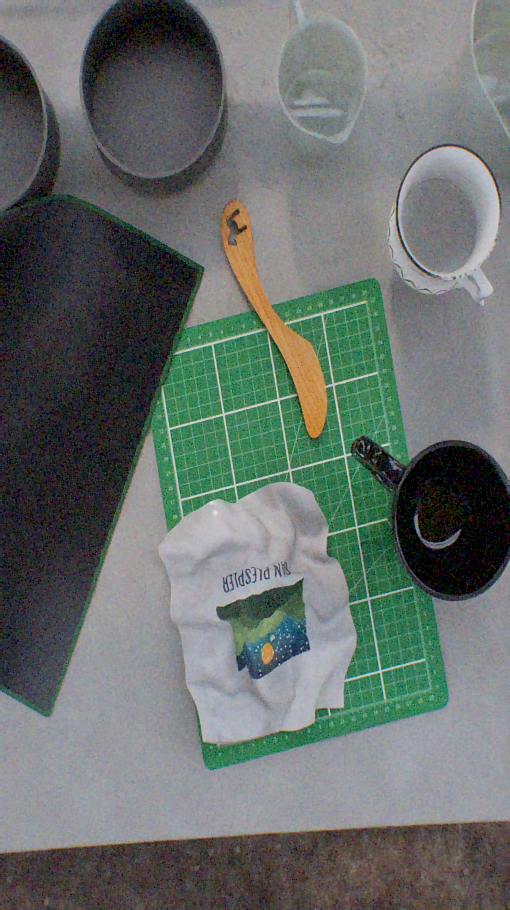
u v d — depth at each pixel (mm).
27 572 947
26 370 952
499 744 944
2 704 946
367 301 952
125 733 945
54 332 953
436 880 1792
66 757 945
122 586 948
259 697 939
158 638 947
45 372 952
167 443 949
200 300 955
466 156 858
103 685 946
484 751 944
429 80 960
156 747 945
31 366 952
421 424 952
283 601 910
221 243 957
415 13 962
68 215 948
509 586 948
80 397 951
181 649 947
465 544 912
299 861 1794
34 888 1793
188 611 925
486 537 892
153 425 950
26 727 945
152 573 949
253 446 949
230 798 943
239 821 943
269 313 947
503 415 952
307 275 956
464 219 933
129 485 951
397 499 832
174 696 946
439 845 1794
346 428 949
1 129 956
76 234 954
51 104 958
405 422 952
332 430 949
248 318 952
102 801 943
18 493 947
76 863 1794
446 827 1795
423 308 955
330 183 958
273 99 960
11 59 942
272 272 956
